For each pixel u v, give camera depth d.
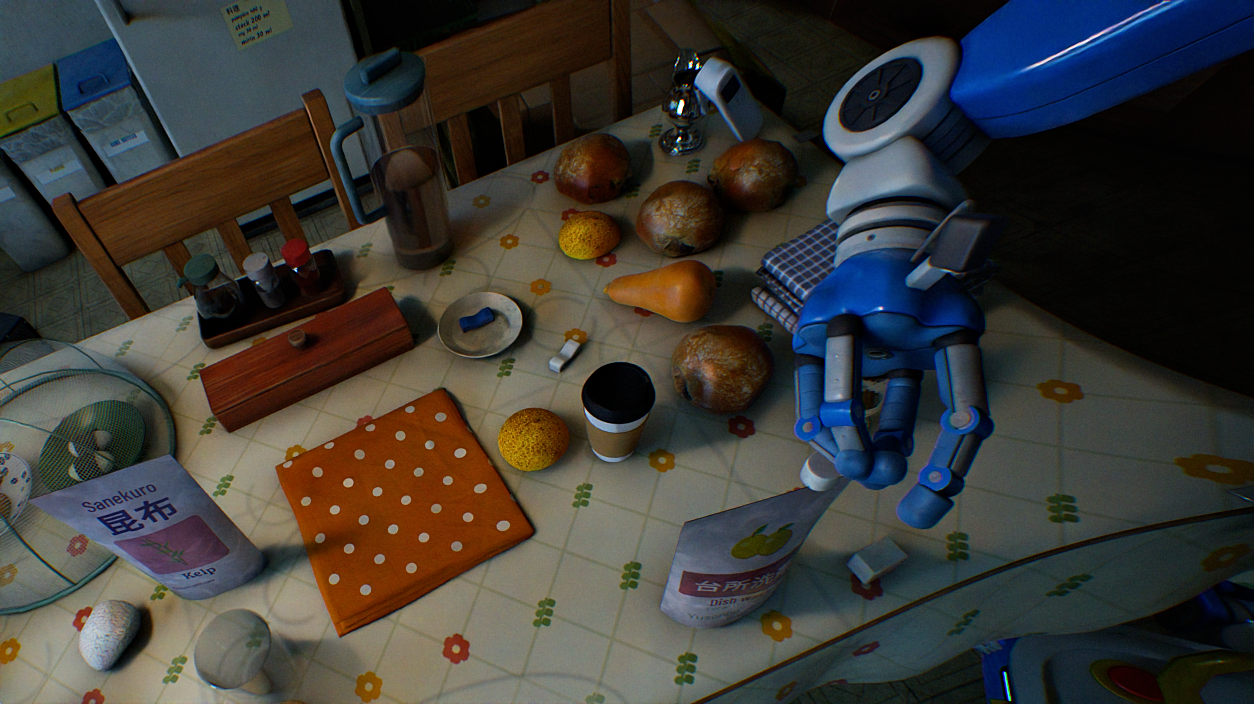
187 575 0.687
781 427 0.707
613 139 0.911
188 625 0.720
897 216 0.419
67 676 0.716
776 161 0.828
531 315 0.850
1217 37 0.377
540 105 1.464
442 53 0.974
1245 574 0.740
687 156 0.944
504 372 0.812
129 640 0.700
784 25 2.193
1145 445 0.635
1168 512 0.605
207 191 0.978
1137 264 1.514
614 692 0.606
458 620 0.667
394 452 0.772
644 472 0.710
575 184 0.910
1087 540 0.602
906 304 0.387
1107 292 1.492
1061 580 0.641
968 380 0.380
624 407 0.630
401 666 0.654
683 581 0.556
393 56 0.729
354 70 0.754
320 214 2.142
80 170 2.071
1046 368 0.686
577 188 0.913
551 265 0.887
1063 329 0.704
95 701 0.695
